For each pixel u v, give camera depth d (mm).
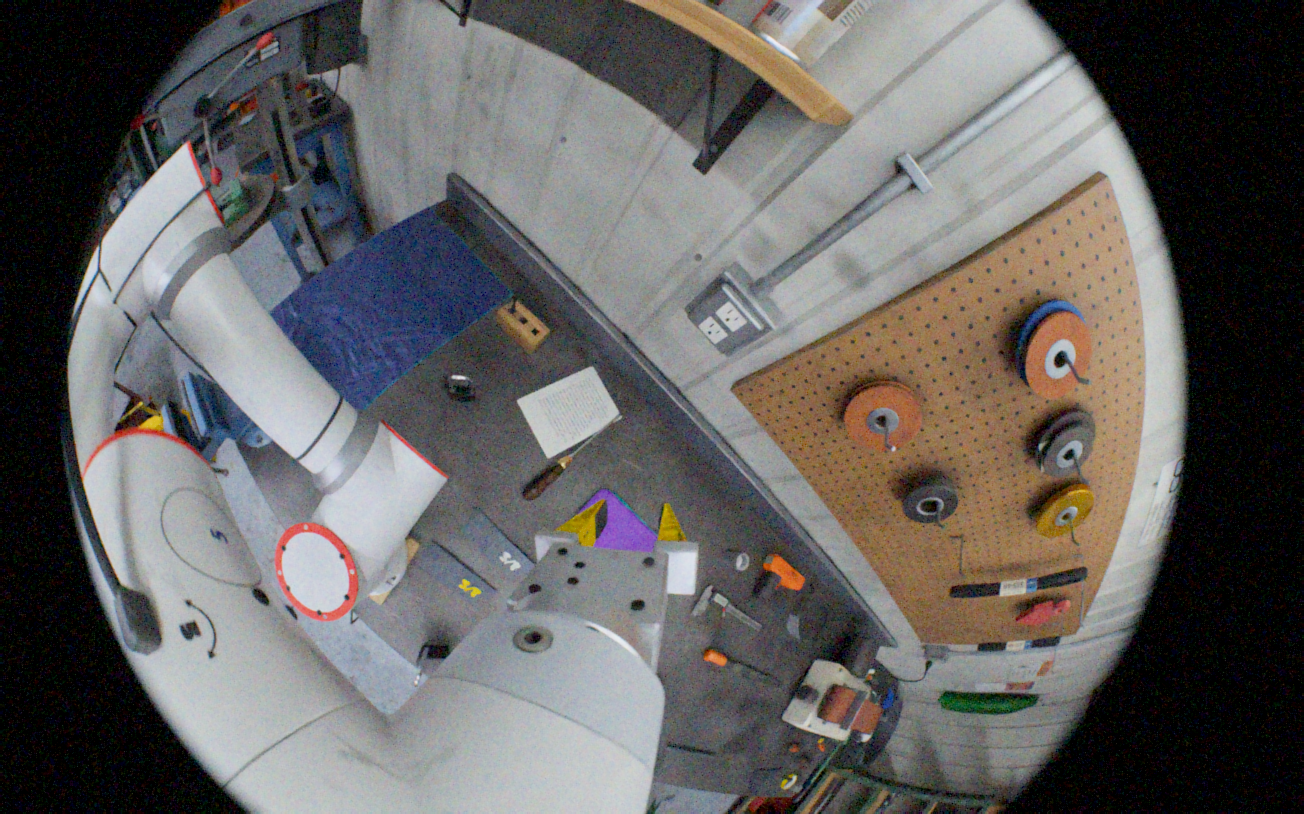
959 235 207
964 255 215
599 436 663
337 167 859
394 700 821
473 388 549
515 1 256
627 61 291
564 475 611
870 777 790
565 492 602
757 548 736
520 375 634
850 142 230
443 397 560
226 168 885
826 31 123
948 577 450
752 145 300
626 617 110
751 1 166
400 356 543
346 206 1078
